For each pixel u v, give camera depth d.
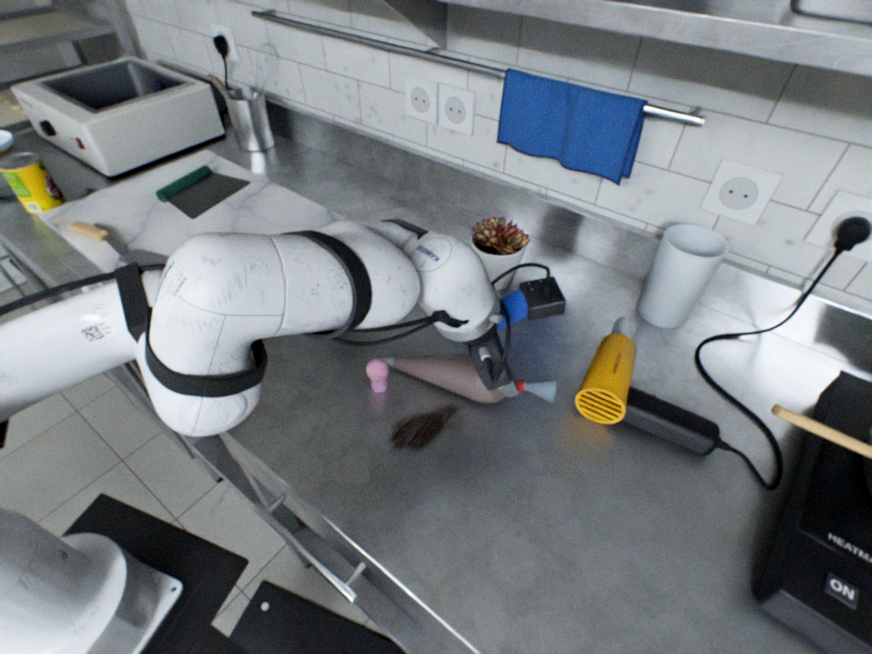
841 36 0.375
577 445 0.631
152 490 1.521
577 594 0.504
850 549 0.478
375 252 0.385
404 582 0.511
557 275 0.886
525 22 0.767
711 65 0.648
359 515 0.562
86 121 1.047
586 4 0.470
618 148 0.735
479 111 0.912
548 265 0.908
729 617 0.489
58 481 1.541
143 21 1.461
